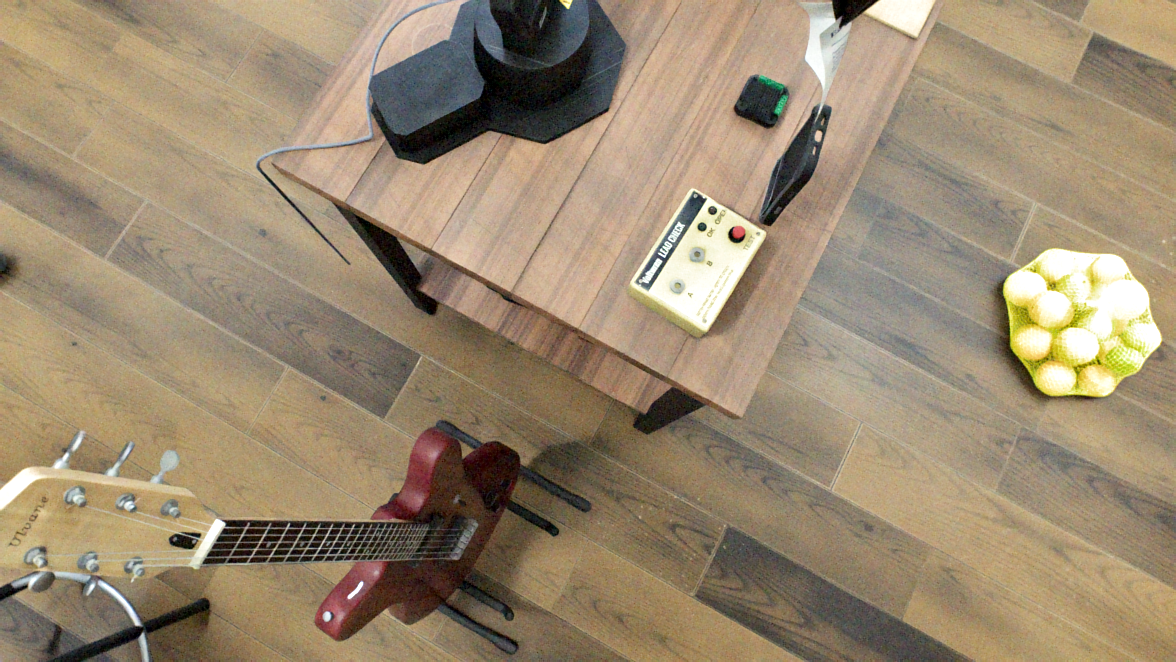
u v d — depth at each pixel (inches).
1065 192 65.65
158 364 61.14
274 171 64.93
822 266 63.81
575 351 54.32
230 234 63.64
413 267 52.36
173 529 23.72
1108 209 65.37
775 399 61.30
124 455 21.94
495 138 33.61
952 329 62.80
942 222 64.85
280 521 28.44
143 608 57.08
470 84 31.82
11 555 19.75
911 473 60.17
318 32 67.92
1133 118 67.31
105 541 21.88
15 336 61.47
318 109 33.80
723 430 60.69
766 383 61.57
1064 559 58.91
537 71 31.04
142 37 67.57
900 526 59.26
